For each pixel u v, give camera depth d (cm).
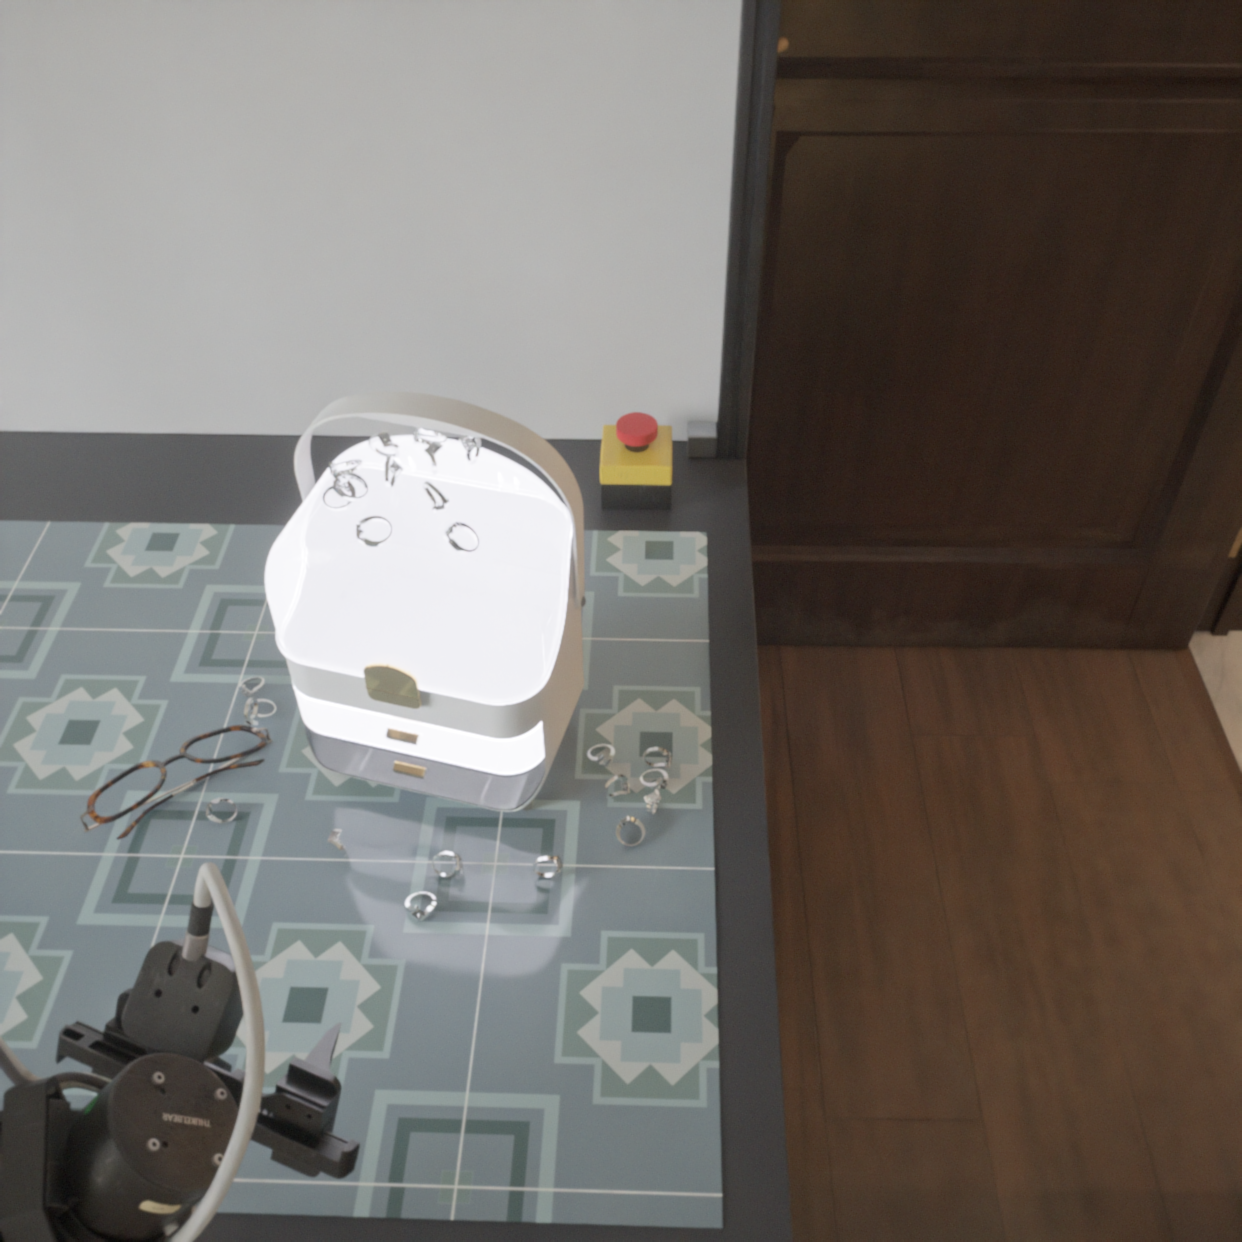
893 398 177.0
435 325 122.7
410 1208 77.0
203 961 58.9
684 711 105.1
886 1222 147.1
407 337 123.8
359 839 96.2
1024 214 157.4
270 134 109.8
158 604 114.6
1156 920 175.1
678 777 100.2
